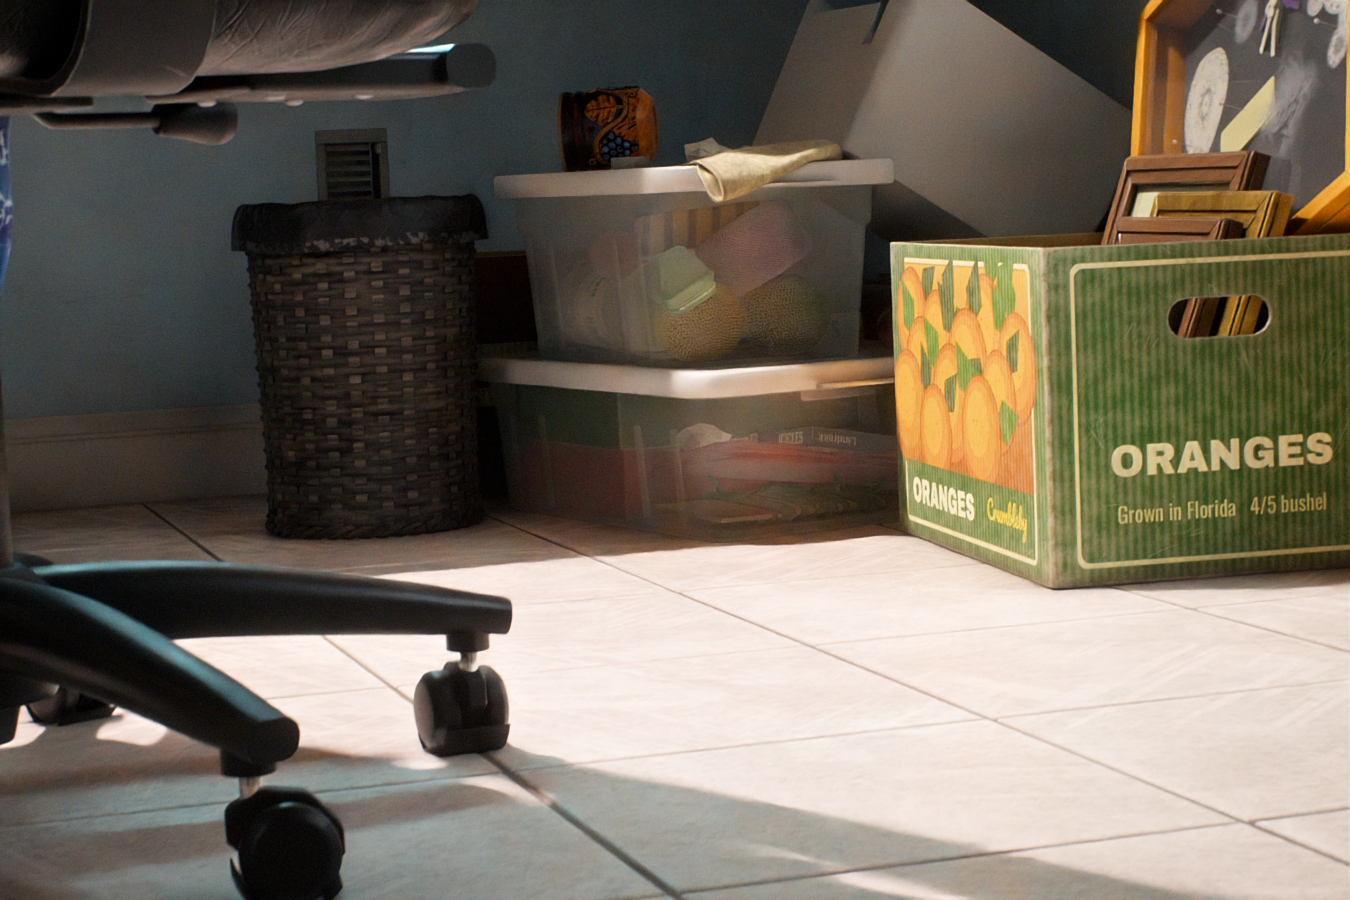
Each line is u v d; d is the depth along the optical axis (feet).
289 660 6.672
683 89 10.955
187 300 10.401
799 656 6.428
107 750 5.662
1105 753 5.231
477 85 5.271
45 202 10.209
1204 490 7.334
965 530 7.949
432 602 5.364
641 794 5.044
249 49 4.629
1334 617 6.662
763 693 5.985
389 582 5.355
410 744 5.593
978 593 7.278
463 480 9.182
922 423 8.289
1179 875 4.312
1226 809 4.739
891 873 4.400
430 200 8.936
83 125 5.401
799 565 7.945
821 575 7.727
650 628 6.926
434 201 8.942
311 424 8.975
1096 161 9.347
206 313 10.427
